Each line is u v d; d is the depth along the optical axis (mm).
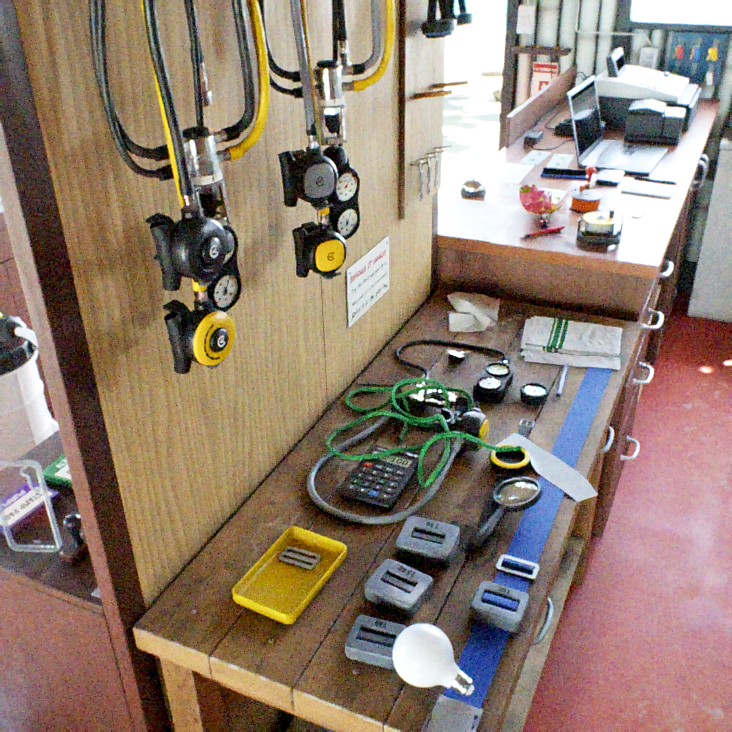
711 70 3511
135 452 1122
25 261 896
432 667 1044
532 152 2845
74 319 963
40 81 849
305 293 1496
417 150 1833
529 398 1677
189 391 1213
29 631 1309
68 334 959
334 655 1133
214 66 1114
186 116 1080
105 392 1040
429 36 1663
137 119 995
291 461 1525
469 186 2430
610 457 2286
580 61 3742
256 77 1212
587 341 1894
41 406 2522
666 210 2307
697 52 3486
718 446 2924
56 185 897
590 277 2061
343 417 1651
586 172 2475
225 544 1332
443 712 1037
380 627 1145
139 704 1262
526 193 2226
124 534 1135
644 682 2057
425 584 1209
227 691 1523
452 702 1048
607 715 1977
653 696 2021
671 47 3536
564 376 1759
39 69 845
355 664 1120
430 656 1045
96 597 1195
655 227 2192
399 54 1671
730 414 3101
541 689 2044
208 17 1082
